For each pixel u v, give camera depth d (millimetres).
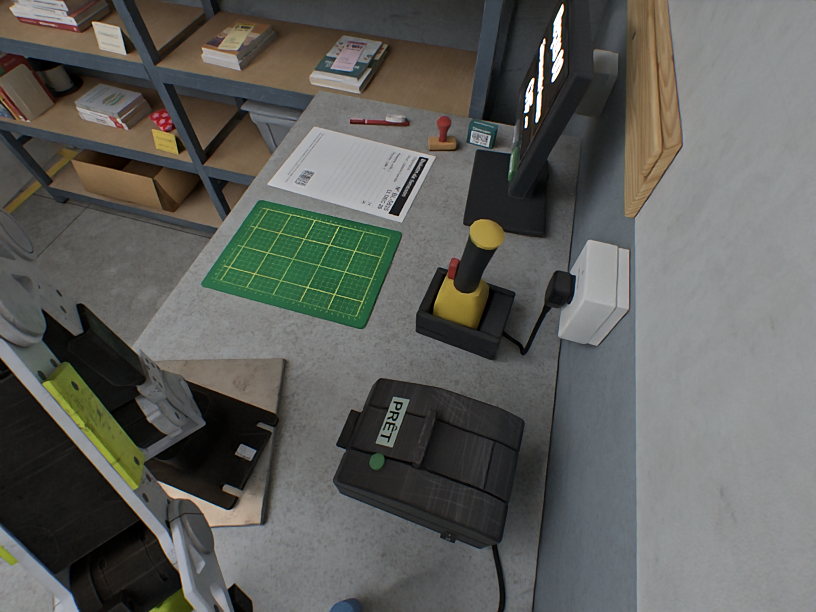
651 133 432
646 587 279
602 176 687
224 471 544
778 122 265
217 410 552
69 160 2260
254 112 1315
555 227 812
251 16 1419
